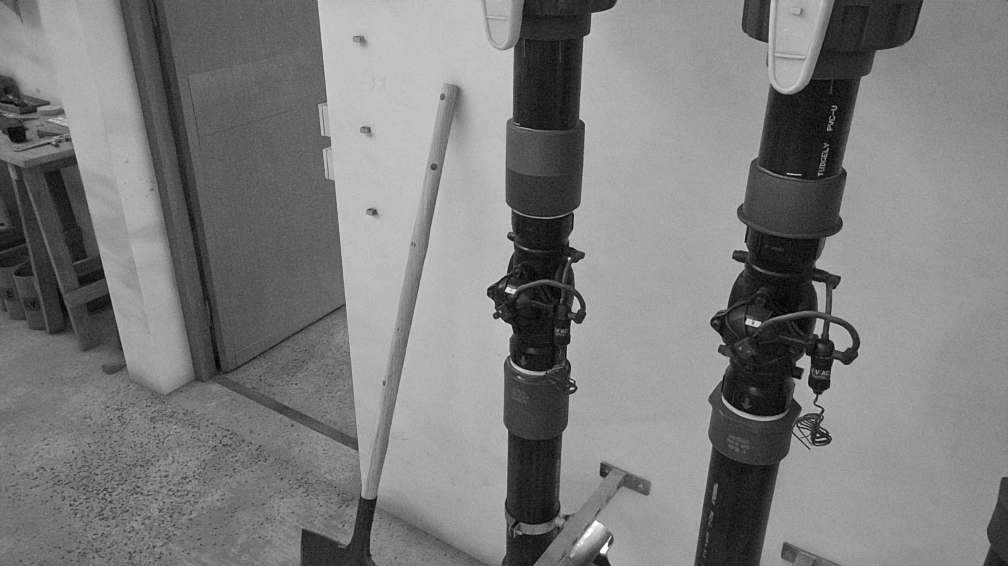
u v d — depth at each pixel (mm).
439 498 2200
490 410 1954
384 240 1938
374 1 1683
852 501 1495
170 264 2755
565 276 1326
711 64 1336
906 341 1329
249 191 2860
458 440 2063
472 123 1658
